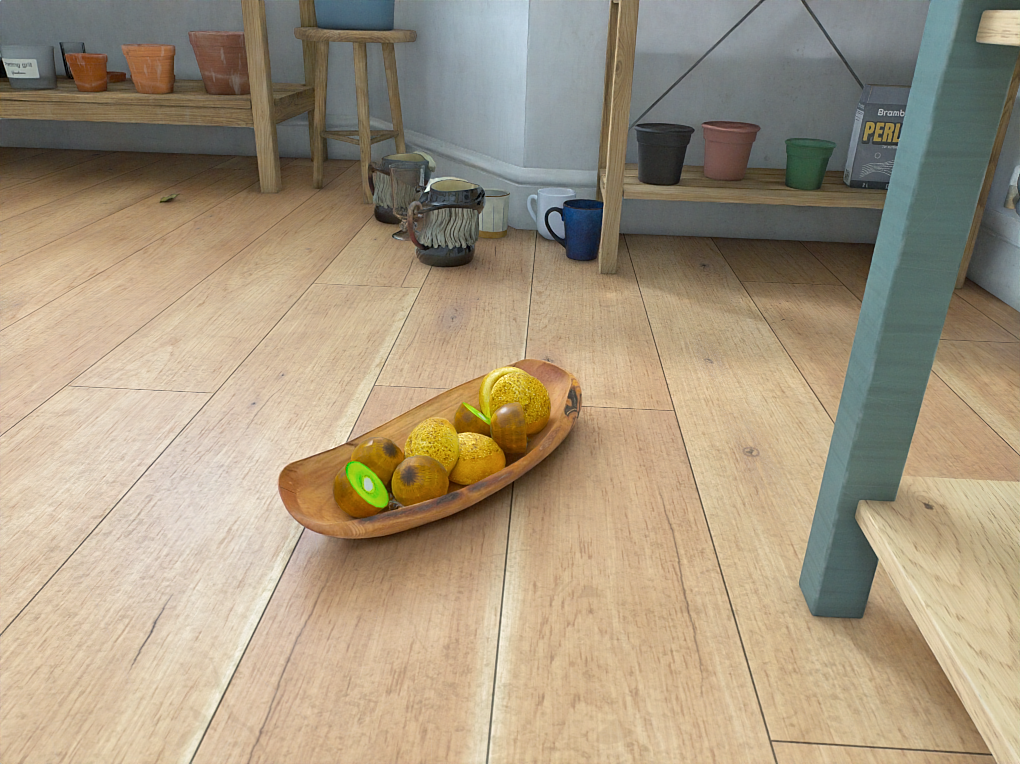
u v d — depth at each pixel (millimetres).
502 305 1370
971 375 1155
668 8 1643
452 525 788
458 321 1295
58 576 703
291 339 1207
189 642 636
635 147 1764
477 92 1909
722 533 788
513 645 643
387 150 2416
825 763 549
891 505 624
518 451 858
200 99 2016
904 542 581
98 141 2600
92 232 1716
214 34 2023
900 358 578
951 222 535
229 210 1926
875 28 1639
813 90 1695
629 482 869
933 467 916
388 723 570
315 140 2113
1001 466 922
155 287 1405
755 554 759
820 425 1002
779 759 551
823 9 1629
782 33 1652
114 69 2519
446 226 1524
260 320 1275
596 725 573
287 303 1349
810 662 635
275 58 2479
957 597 527
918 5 1617
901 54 1656
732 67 1684
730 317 1347
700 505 832
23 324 1232
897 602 703
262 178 2089
